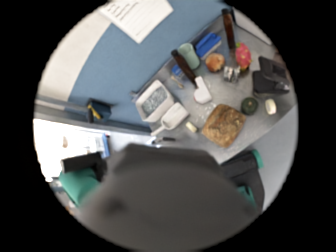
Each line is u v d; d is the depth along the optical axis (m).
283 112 0.320
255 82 0.384
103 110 0.604
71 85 0.440
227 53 0.489
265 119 0.361
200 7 0.388
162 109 0.593
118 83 0.577
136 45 0.453
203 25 0.483
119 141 2.275
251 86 0.409
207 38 0.474
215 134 0.401
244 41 0.440
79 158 0.198
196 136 0.517
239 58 0.394
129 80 0.596
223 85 0.482
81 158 0.201
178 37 0.501
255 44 0.406
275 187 0.763
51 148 3.480
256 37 0.402
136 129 0.971
